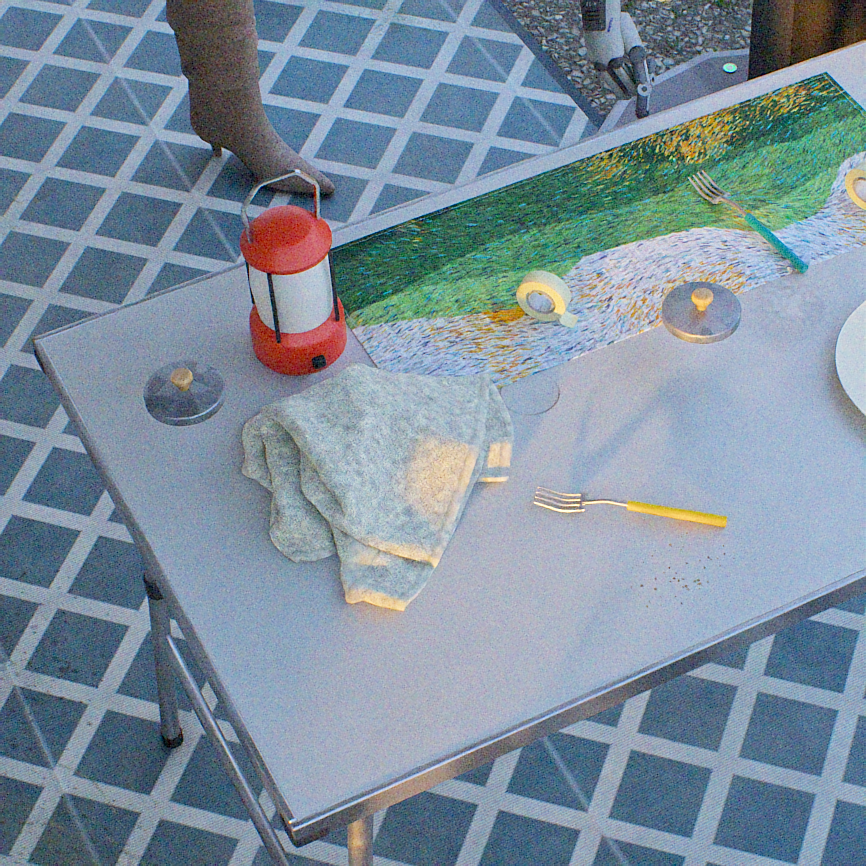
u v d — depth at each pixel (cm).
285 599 208.9
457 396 223.2
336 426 213.9
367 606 208.2
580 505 214.9
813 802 276.2
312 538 211.9
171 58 377.0
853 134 252.3
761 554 211.7
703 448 220.8
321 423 214.2
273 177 213.1
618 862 270.9
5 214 351.3
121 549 305.0
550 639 205.4
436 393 222.6
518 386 226.8
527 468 219.4
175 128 364.6
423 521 212.8
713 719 284.8
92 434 223.3
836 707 285.7
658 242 240.7
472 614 207.4
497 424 222.7
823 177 247.4
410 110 366.7
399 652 204.6
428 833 274.1
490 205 245.0
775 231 241.5
